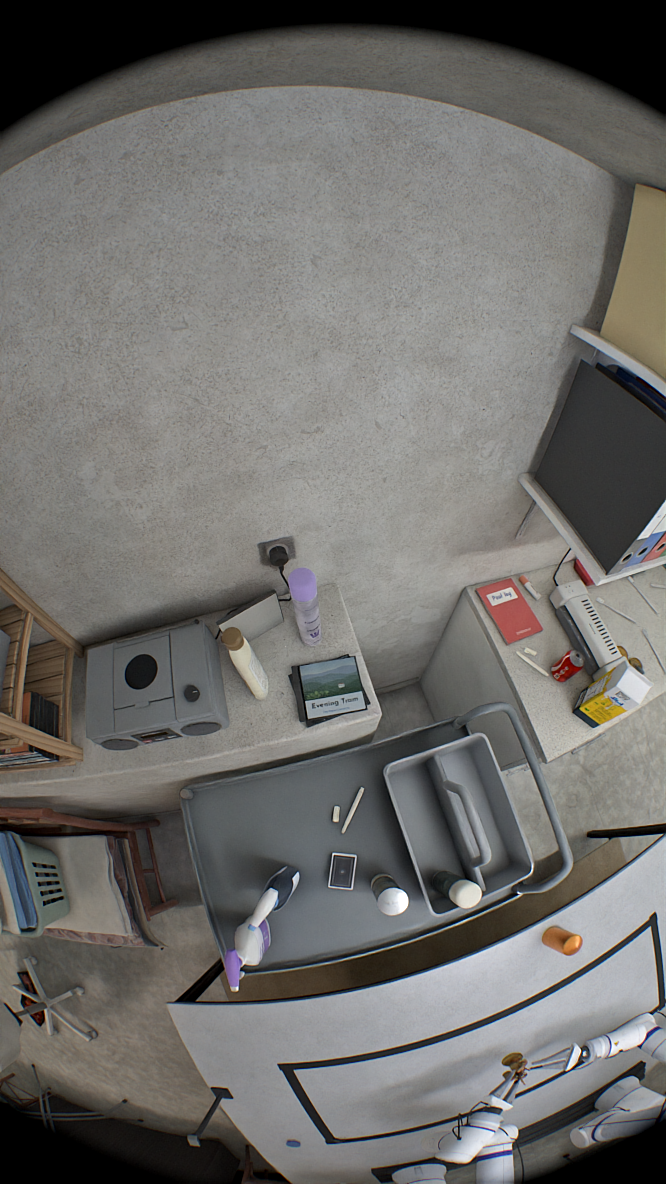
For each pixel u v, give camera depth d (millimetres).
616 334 379
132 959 1064
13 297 193
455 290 379
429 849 757
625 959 591
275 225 259
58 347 290
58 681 707
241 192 206
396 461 657
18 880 643
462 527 887
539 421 634
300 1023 587
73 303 250
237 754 735
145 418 439
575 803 1517
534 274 352
